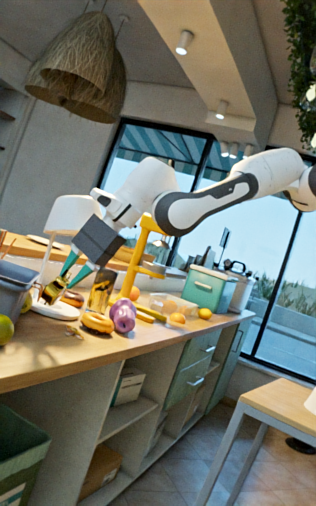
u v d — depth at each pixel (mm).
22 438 1097
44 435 1070
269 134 3600
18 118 4743
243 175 891
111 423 1375
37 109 4805
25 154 4775
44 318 1091
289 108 3550
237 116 3121
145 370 1754
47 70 2569
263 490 2081
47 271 1565
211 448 2479
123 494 1705
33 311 1121
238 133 3219
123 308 1260
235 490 1205
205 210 865
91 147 4380
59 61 2296
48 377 762
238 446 2620
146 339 1252
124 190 918
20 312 1033
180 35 2153
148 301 2073
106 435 1273
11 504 953
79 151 4440
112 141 4403
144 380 1750
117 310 1274
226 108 2909
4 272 961
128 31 3159
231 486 2046
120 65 2841
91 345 997
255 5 2273
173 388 1704
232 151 3474
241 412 917
